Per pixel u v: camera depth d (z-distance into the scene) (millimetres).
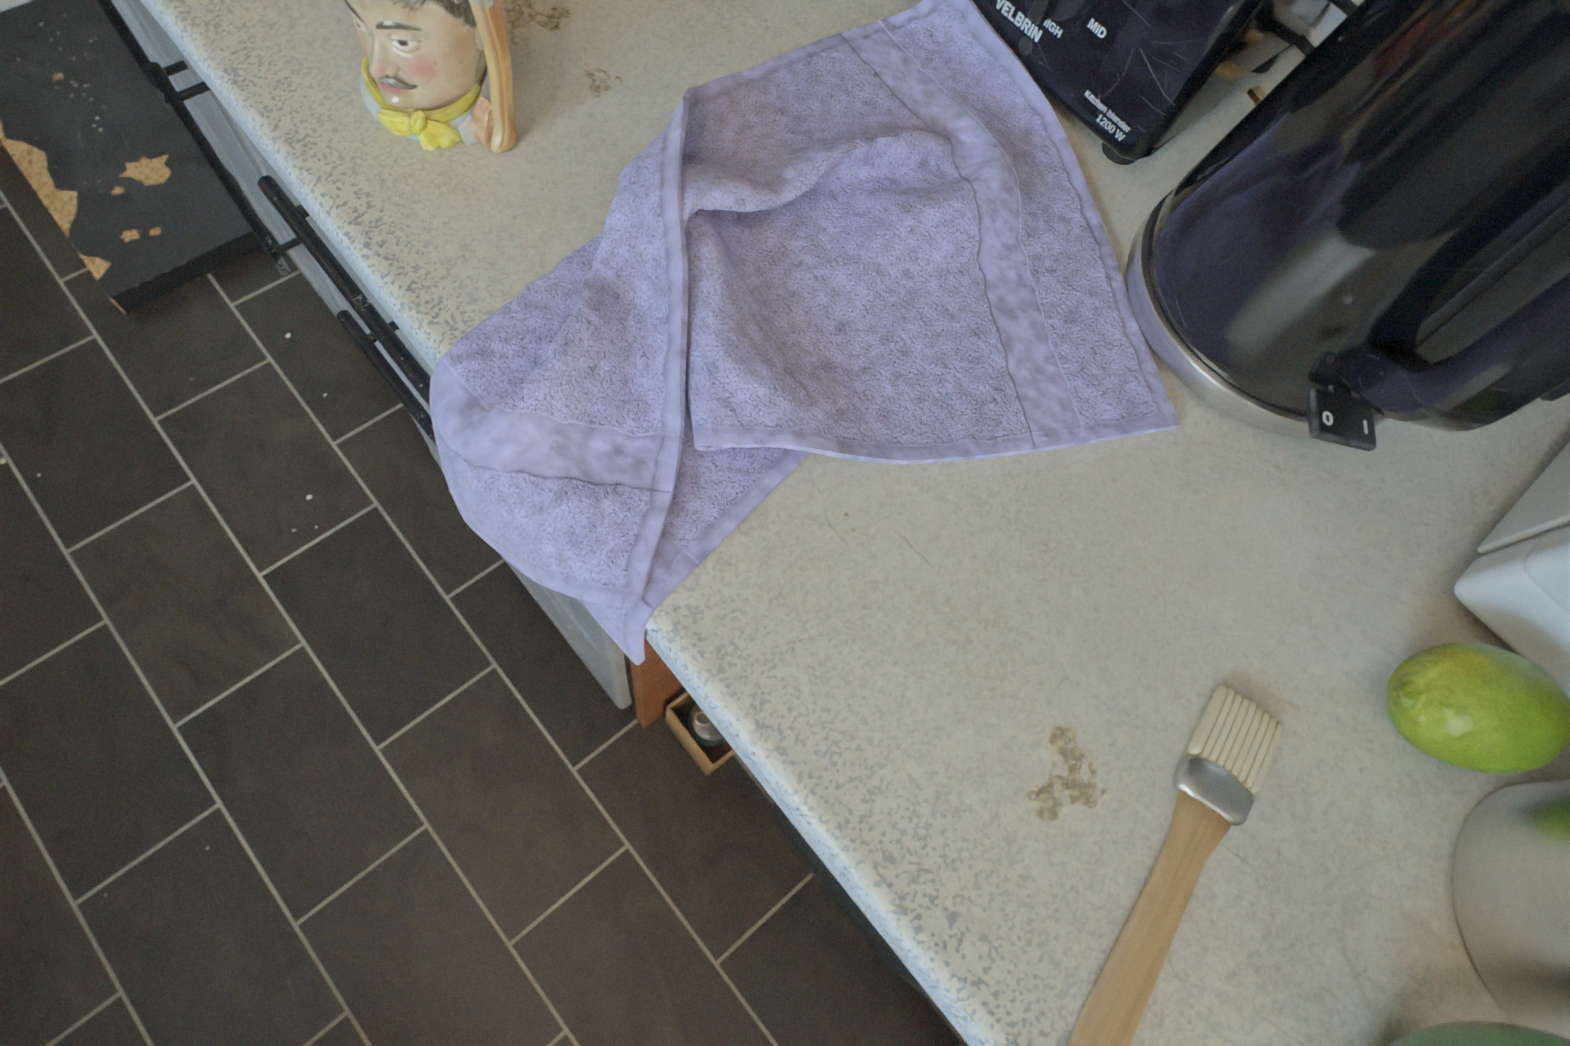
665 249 400
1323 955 348
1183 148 515
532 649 1261
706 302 398
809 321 431
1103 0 447
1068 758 366
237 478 1307
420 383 519
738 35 507
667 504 375
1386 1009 343
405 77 420
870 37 514
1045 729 371
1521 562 370
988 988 330
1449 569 425
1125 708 378
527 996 1095
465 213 437
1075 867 350
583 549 373
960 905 340
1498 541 403
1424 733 358
